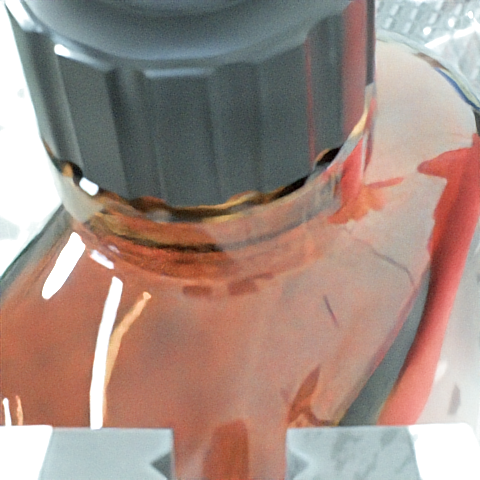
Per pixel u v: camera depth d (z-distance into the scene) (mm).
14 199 376
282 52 106
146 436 107
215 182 115
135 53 105
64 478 101
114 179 117
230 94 108
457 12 406
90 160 117
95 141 114
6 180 380
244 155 114
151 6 108
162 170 114
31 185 378
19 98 399
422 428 108
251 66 105
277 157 115
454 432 107
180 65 105
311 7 107
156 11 108
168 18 107
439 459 103
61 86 113
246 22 106
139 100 108
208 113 108
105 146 114
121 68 106
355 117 120
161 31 106
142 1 109
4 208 374
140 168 115
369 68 123
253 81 107
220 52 105
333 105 116
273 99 109
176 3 108
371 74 123
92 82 108
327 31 109
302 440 106
